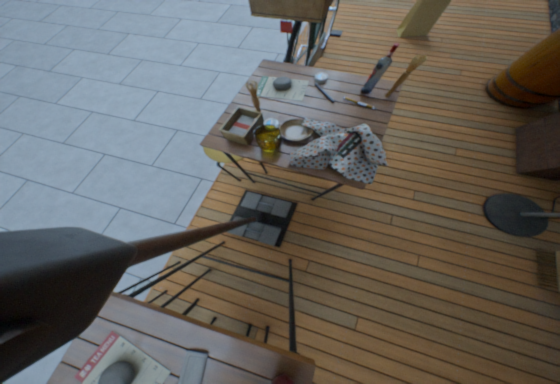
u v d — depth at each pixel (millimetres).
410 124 1295
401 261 986
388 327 886
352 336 881
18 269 71
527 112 1272
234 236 1081
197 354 328
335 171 446
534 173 1066
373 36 1642
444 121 1283
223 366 324
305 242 1047
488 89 1332
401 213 1075
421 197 1102
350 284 960
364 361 846
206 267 1029
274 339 894
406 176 1155
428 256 986
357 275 973
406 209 1081
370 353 855
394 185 1139
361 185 429
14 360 67
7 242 87
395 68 1489
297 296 959
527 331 852
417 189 1121
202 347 336
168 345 340
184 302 972
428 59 1504
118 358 336
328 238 1048
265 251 1041
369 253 1021
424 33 1591
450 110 1317
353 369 838
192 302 970
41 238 99
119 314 362
